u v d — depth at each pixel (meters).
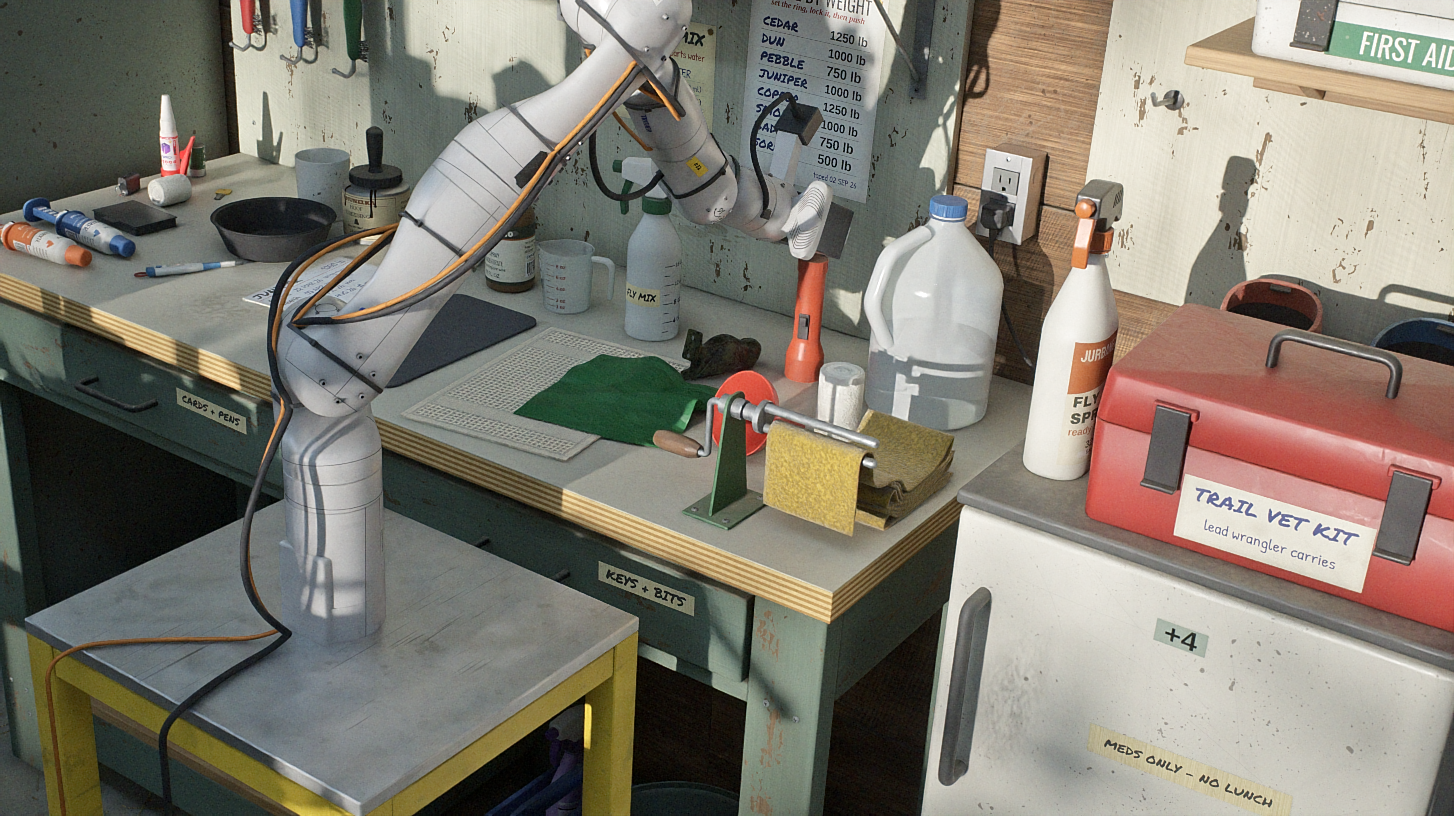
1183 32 1.932
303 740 1.519
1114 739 1.684
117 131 2.726
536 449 1.941
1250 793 1.618
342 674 1.614
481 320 2.277
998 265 2.180
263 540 1.832
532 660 1.655
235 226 2.506
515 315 2.301
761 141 2.296
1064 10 2.023
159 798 2.749
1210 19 1.910
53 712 1.630
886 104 2.173
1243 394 1.553
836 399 1.971
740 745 2.709
